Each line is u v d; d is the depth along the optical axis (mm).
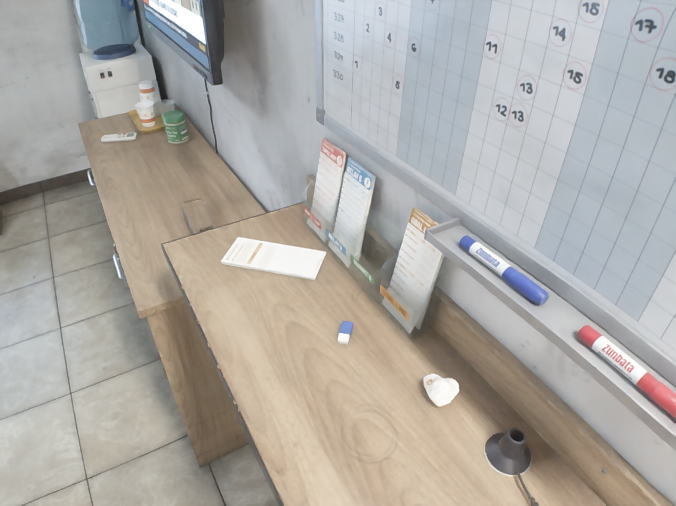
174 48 1284
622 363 425
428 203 706
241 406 659
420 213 699
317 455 602
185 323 1192
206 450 1546
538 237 521
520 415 642
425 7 561
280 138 1159
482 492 561
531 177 504
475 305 684
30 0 2419
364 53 705
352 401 664
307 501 556
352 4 691
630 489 499
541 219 510
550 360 585
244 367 712
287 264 892
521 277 515
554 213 492
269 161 1284
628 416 498
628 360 423
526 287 507
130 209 1430
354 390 678
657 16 338
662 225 389
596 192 440
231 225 1011
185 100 1986
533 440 614
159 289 1144
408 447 609
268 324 780
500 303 635
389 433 625
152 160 1686
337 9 731
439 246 586
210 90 1589
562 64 427
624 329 452
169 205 1446
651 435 476
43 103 2758
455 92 564
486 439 617
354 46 722
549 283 523
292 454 603
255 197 1514
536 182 500
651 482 491
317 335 760
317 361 719
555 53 430
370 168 823
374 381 690
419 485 570
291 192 1208
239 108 1372
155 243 1292
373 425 634
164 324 1159
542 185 495
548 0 415
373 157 766
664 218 386
